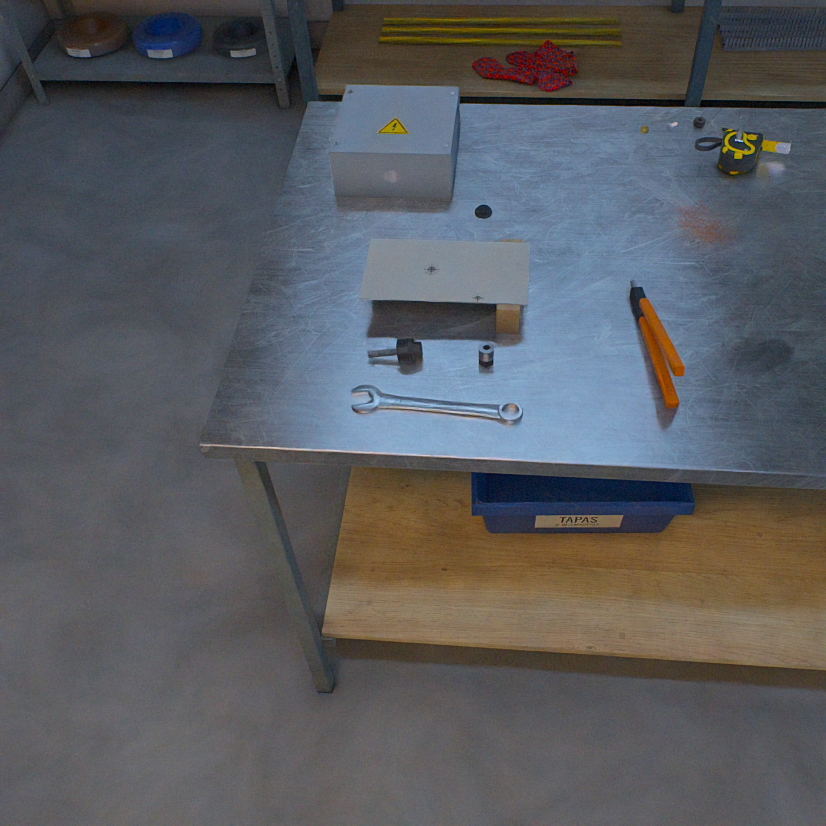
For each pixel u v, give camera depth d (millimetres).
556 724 1696
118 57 3097
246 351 1174
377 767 1658
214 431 1091
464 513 1768
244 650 1815
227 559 1951
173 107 3102
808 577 1651
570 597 1643
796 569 1662
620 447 1052
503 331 1173
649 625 1603
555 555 1700
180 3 3239
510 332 1173
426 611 1636
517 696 1733
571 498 1777
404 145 1315
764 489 1777
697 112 1482
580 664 1769
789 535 1708
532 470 1058
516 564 1691
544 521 1678
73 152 2953
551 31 2978
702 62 2558
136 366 2328
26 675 1799
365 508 1784
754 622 1599
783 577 1653
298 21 2569
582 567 1682
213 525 2008
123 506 2050
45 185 2843
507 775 1640
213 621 1858
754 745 1657
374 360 1155
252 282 1259
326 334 1188
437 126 1342
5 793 1654
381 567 1698
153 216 2722
